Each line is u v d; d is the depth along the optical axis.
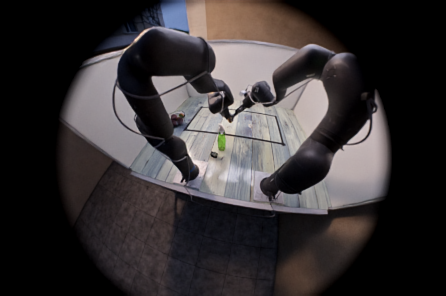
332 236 0.417
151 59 0.105
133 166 0.628
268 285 0.713
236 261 0.899
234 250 0.974
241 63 0.829
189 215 1.212
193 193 0.535
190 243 1.013
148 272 0.758
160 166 0.631
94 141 0.358
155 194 1.357
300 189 0.227
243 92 0.492
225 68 0.903
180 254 0.929
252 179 0.580
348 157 0.395
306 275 0.454
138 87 0.158
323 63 0.137
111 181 1.433
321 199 0.482
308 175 0.183
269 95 0.385
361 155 0.317
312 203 0.475
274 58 0.711
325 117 0.161
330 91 0.120
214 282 0.762
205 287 0.726
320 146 0.174
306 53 0.138
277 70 0.239
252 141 0.761
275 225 1.118
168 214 1.204
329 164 0.154
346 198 0.366
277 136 0.801
